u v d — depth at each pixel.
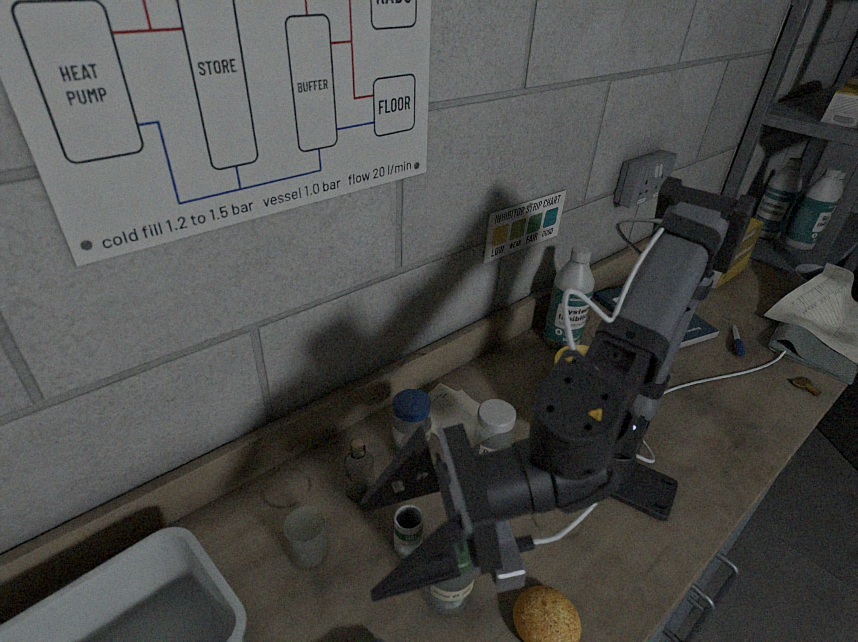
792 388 0.976
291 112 0.560
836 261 1.523
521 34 0.727
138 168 0.489
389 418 0.862
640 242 1.276
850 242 1.603
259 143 0.553
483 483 0.421
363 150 0.642
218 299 0.610
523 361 0.999
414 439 0.467
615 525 0.723
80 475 0.599
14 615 0.591
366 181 0.666
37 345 0.505
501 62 0.727
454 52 0.667
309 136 0.587
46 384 0.527
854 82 1.337
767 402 0.941
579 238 1.092
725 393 0.955
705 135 1.260
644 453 0.830
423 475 0.481
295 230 0.635
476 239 0.872
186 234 0.547
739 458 0.832
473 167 0.787
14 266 0.463
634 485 0.766
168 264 0.552
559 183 0.954
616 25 0.852
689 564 0.683
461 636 0.597
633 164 1.047
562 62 0.808
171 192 0.518
